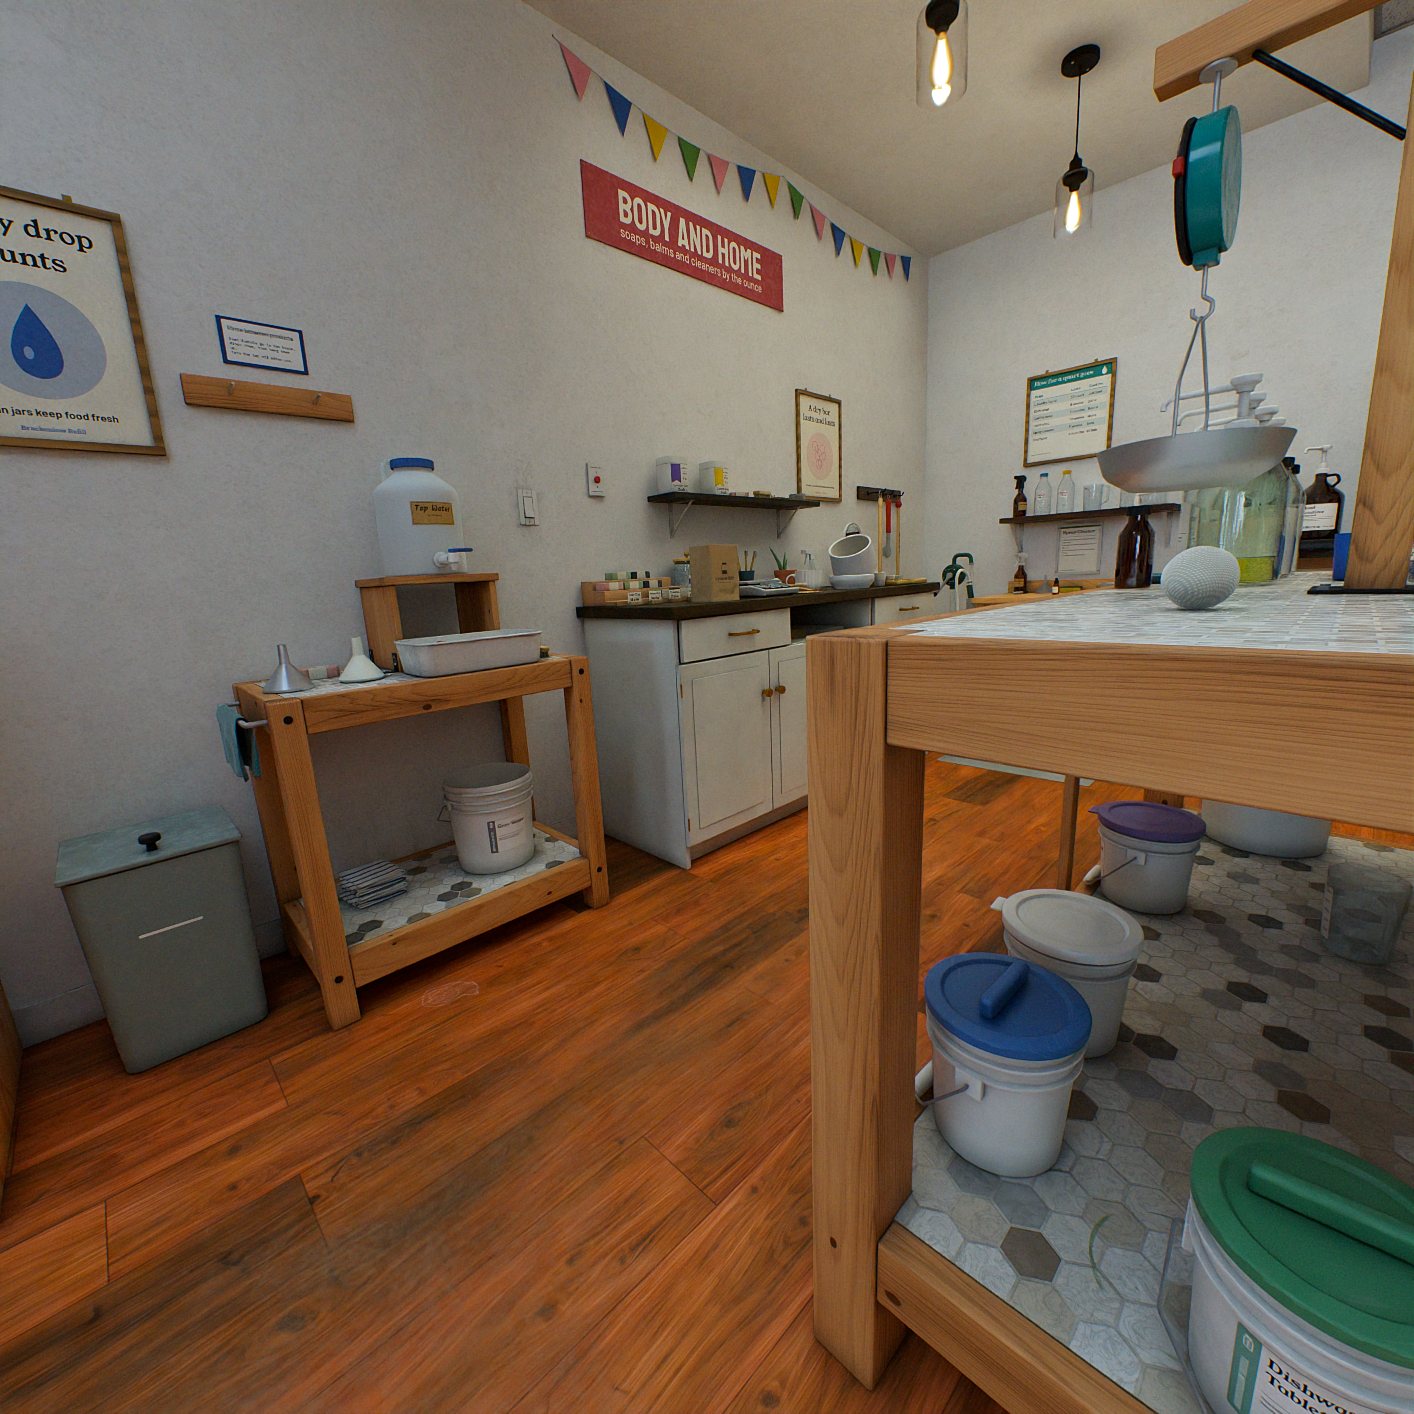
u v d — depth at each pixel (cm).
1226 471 88.4
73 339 135.9
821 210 304.1
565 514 227.0
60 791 143.7
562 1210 101.1
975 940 168.4
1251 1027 100.0
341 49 163.6
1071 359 334.1
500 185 196.9
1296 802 38.5
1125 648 43.9
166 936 134.1
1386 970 111.3
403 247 180.0
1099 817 139.3
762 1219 98.1
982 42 218.3
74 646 142.6
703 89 235.0
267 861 174.6
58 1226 101.0
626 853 233.1
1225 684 40.0
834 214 311.2
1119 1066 94.0
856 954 65.3
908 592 295.5
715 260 260.8
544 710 230.4
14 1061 133.4
